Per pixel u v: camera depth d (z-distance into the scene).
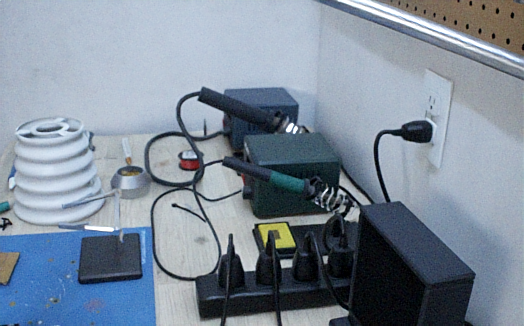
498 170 0.581
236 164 0.724
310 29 1.154
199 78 1.152
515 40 0.504
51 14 1.040
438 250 0.477
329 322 0.611
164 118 1.172
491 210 0.598
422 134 0.702
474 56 0.285
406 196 0.810
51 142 0.770
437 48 0.693
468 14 0.579
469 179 0.639
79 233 0.782
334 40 1.081
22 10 1.025
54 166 0.783
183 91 1.156
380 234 0.512
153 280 0.686
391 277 0.501
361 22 0.939
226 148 1.094
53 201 0.793
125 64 1.109
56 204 0.793
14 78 1.074
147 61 1.115
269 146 0.856
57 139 0.773
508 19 0.512
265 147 0.852
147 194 0.904
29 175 0.781
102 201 0.859
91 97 1.122
